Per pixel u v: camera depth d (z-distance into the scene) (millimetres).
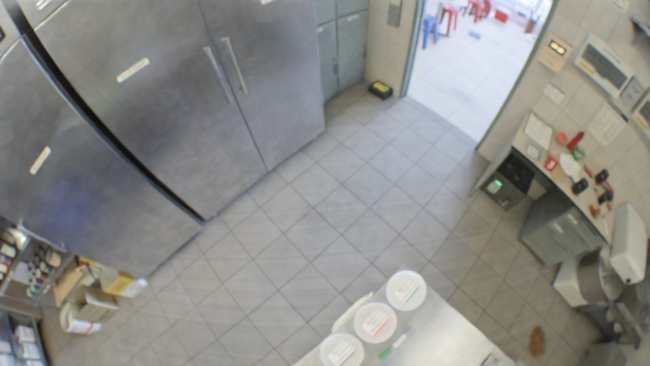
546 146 1145
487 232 1652
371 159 2045
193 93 1002
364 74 2483
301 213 1838
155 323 1411
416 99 2407
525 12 3502
